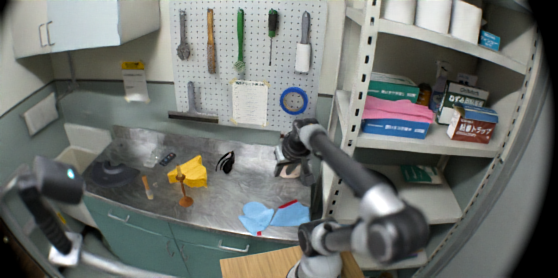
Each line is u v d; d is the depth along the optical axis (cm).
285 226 90.5
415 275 109.2
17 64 88.5
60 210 131.2
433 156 113.9
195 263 110.3
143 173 110.5
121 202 93.1
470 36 53.9
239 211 96.1
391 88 79.7
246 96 109.4
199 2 91.9
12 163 89.7
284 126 114.3
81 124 137.9
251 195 104.1
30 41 78.7
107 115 130.2
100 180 99.9
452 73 92.0
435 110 89.2
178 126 125.9
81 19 72.0
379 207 27.4
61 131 135.4
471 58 86.3
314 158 123.9
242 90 108.3
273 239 86.3
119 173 105.0
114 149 124.3
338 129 114.4
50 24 73.7
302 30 89.2
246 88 107.6
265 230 88.6
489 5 69.2
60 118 133.6
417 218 24.4
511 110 62.8
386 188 29.2
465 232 83.6
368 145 73.0
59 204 119.1
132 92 119.6
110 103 125.6
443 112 78.9
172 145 129.6
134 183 104.0
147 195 96.4
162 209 93.2
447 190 100.0
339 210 93.7
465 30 54.1
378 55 95.3
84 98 127.0
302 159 56.4
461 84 73.2
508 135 61.9
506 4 51.9
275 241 86.8
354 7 87.6
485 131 68.0
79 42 76.8
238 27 91.9
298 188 108.6
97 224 113.1
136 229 104.3
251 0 89.5
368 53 59.7
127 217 98.5
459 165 98.3
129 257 125.8
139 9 82.2
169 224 95.9
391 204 27.0
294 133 51.8
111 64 113.5
